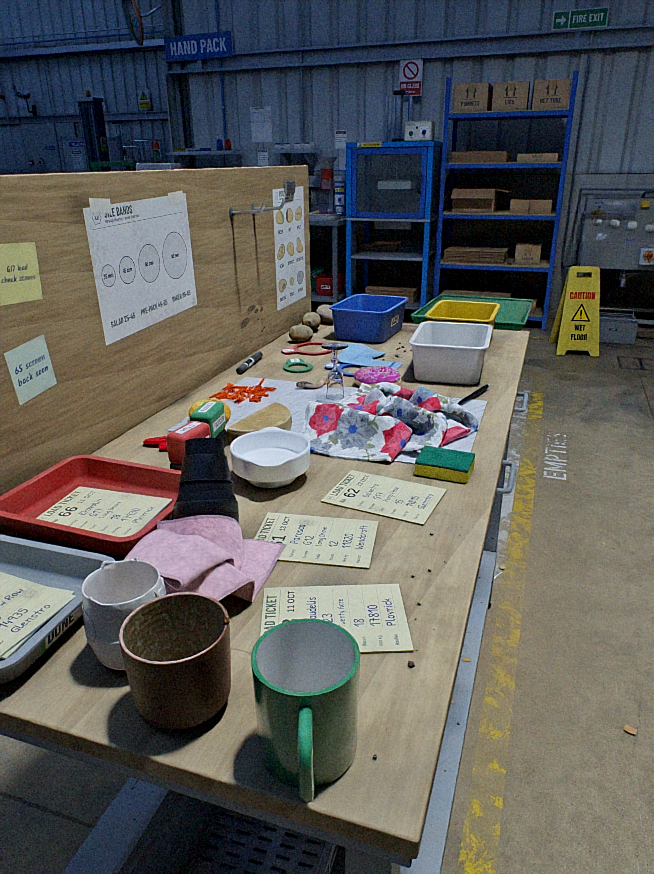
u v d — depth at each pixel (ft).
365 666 1.962
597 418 11.688
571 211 17.782
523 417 11.768
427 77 17.846
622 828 4.553
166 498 2.908
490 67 17.268
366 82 18.396
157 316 3.831
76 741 1.752
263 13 18.582
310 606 2.214
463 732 4.450
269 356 5.076
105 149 33.786
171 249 3.886
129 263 3.518
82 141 35.533
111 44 39.665
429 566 2.439
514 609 6.767
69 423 3.221
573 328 15.266
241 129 20.064
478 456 3.333
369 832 1.499
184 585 2.007
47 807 4.750
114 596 2.048
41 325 2.962
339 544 2.569
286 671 1.727
